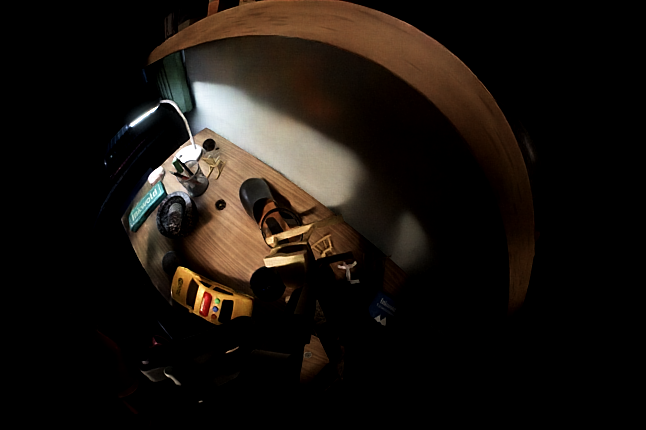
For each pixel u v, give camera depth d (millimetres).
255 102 286
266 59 163
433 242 311
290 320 53
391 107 158
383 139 216
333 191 427
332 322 71
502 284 136
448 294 354
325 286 414
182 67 162
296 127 305
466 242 223
